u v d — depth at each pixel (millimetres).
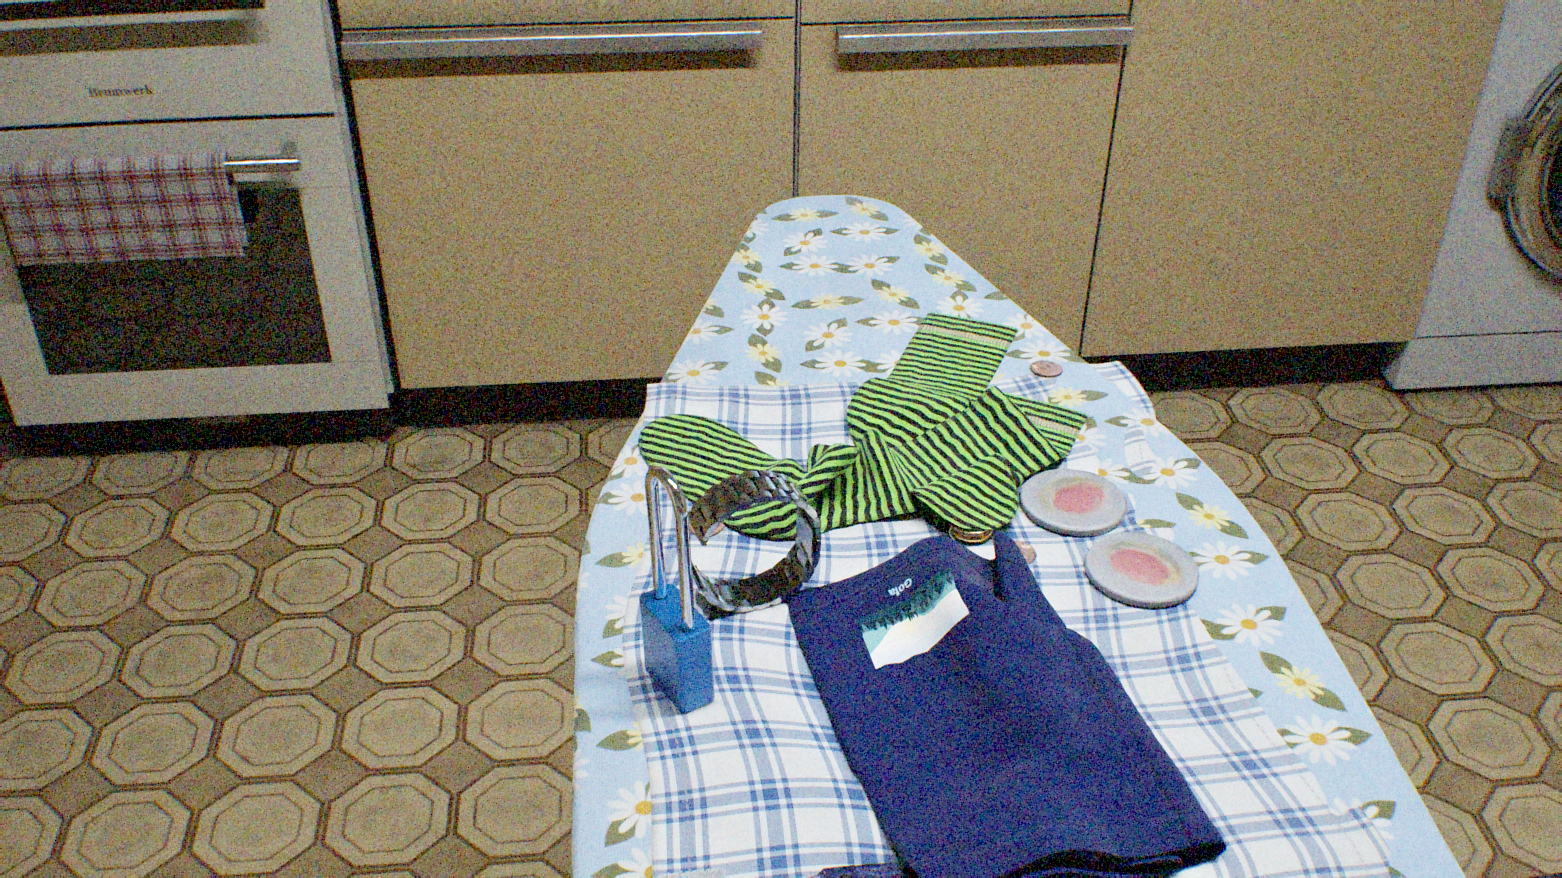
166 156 1974
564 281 2226
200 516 2248
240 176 2057
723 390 922
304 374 2247
